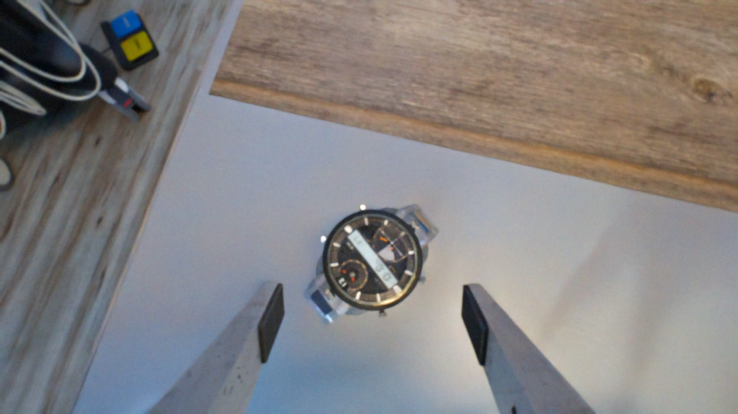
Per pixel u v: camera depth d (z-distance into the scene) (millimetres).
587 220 258
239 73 292
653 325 240
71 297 1100
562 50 288
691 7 293
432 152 273
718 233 253
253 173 273
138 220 1149
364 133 278
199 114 286
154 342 248
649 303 244
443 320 245
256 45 298
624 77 281
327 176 271
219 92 289
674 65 282
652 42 287
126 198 1167
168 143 1206
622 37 289
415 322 246
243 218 266
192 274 258
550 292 247
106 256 1125
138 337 249
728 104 273
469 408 233
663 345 238
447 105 280
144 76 1267
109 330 251
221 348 125
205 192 271
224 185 272
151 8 1331
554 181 265
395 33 296
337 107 283
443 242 257
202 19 1313
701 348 236
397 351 242
